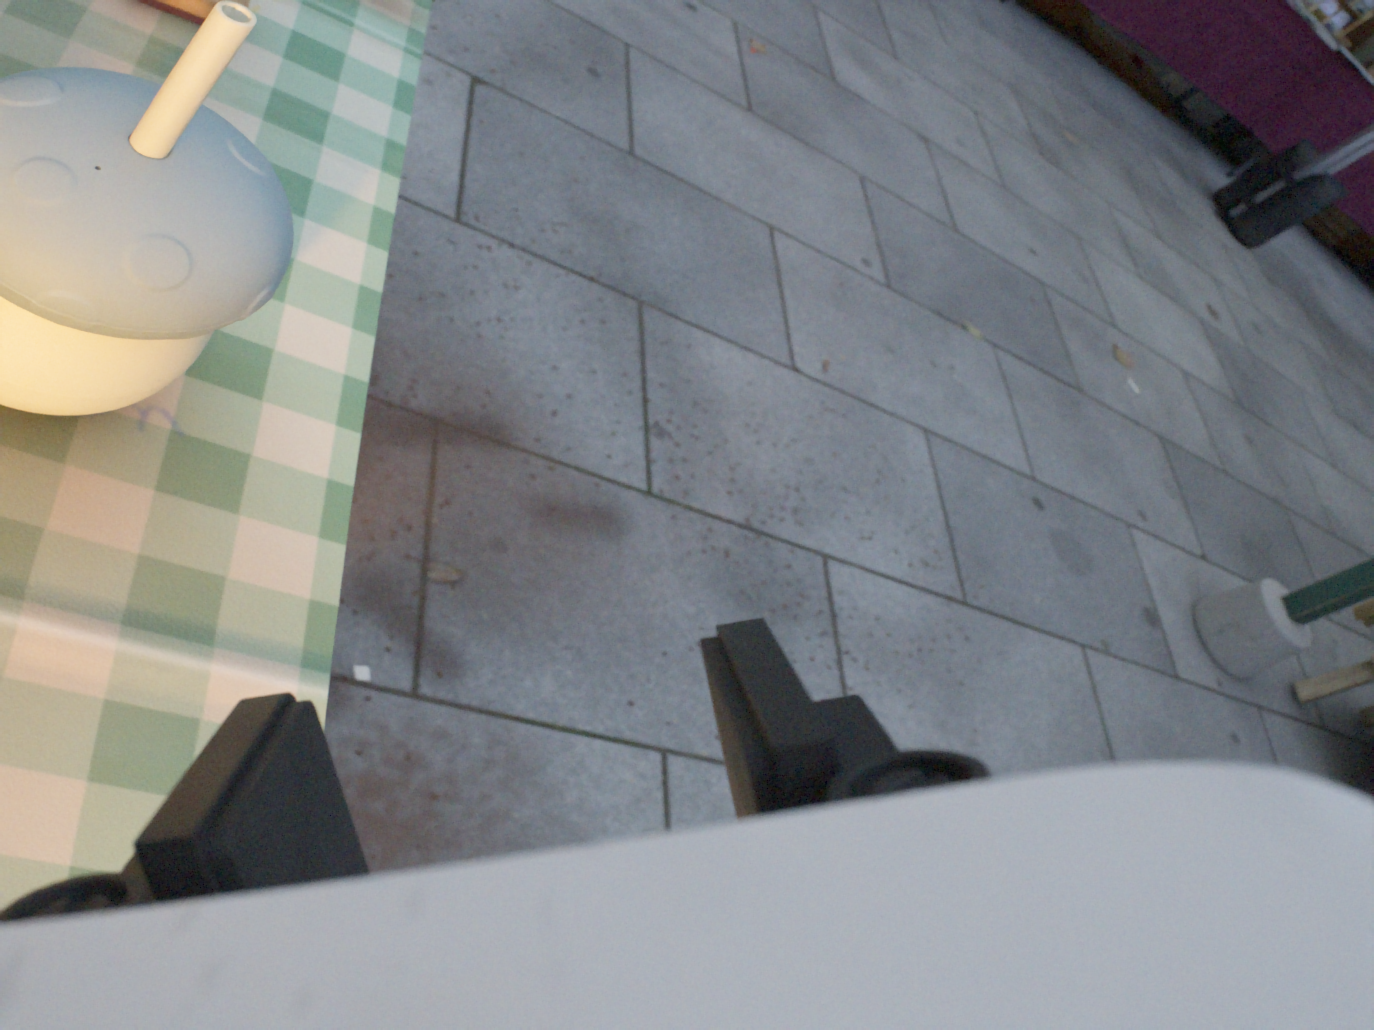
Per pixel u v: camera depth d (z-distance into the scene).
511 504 1.434
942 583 1.911
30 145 0.256
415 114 1.736
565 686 1.335
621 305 1.788
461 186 1.712
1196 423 3.081
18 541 0.299
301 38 0.482
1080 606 2.155
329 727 1.131
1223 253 4.321
